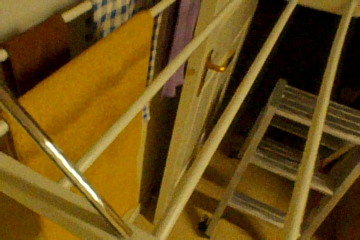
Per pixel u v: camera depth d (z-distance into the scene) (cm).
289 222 19.4
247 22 140.0
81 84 28.2
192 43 32.4
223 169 190.4
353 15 44.7
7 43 28.5
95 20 38.2
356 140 108.0
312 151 23.7
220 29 82.6
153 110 110.1
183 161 138.5
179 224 162.6
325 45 309.8
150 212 165.5
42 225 34.3
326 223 172.1
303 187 21.3
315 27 334.4
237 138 209.5
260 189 183.1
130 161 54.4
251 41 299.6
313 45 307.5
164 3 38.3
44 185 18.4
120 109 36.6
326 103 28.0
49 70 34.8
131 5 45.2
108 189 48.9
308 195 183.7
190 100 89.3
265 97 242.7
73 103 28.1
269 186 185.3
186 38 50.6
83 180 14.8
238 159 194.9
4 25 35.8
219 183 183.0
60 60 35.8
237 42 136.1
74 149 31.9
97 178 42.1
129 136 47.8
